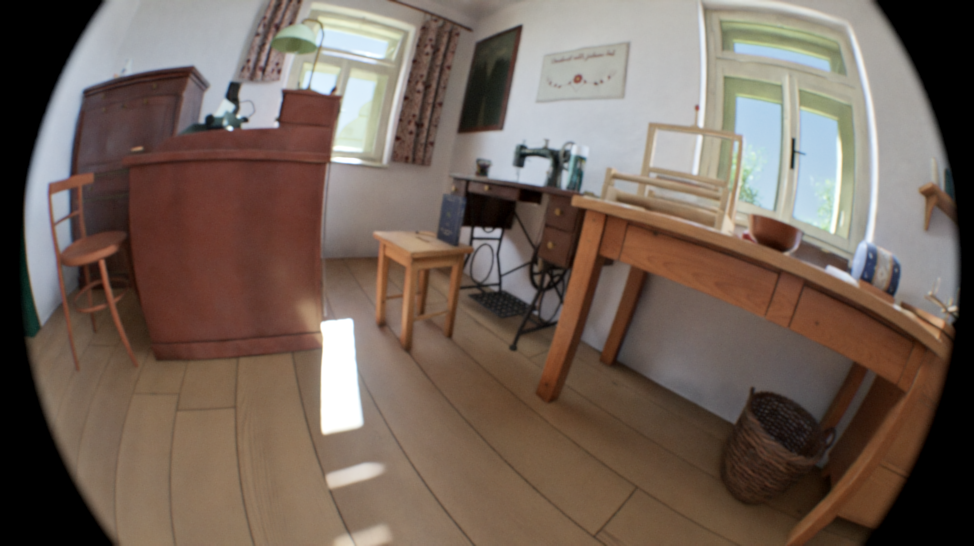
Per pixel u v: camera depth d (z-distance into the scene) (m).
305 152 0.771
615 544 0.428
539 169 1.716
